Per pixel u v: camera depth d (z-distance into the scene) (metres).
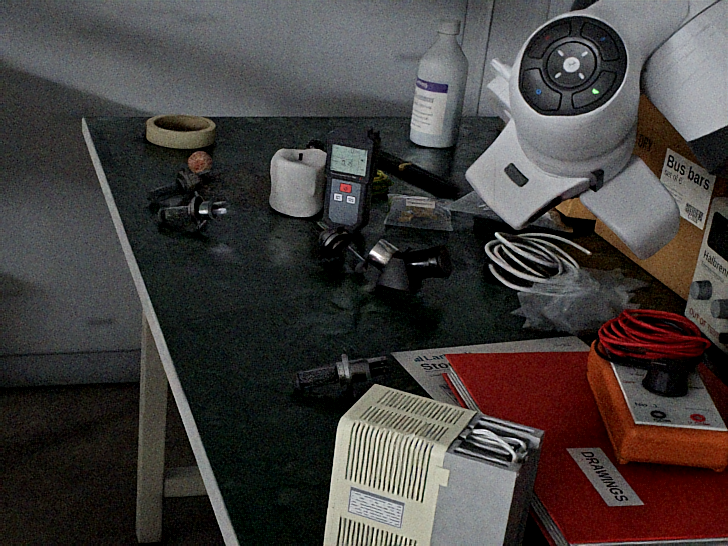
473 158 1.913
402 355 1.303
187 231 1.577
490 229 1.647
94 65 2.529
